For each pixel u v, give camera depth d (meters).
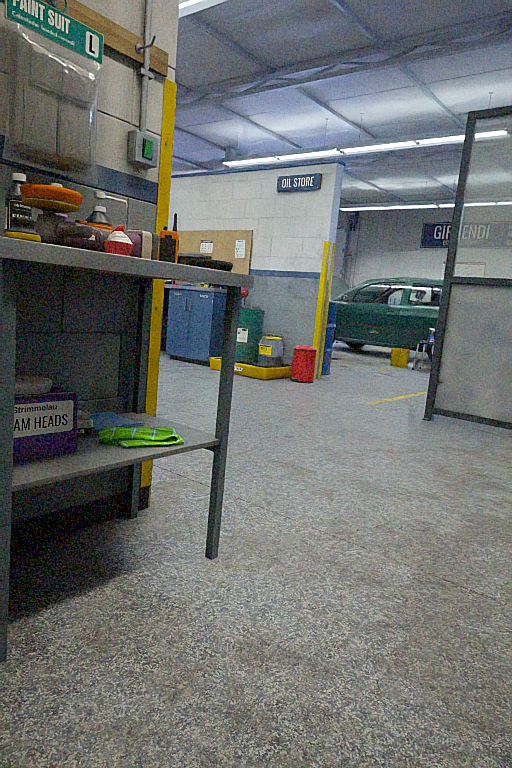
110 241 1.254
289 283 5.991
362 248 14.577
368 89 7.071
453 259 3.995
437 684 1.192
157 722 1.015
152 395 1.923
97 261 1.124
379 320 9.344
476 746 1.033
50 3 1.405
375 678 1.191
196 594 1.454
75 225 1.190
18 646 1.189
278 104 7.894
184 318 6.230
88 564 1.558
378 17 5.339
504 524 2.170
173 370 5.571
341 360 8.306
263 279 6.213
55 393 1.311
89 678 1.112
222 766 0.935
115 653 1.193
